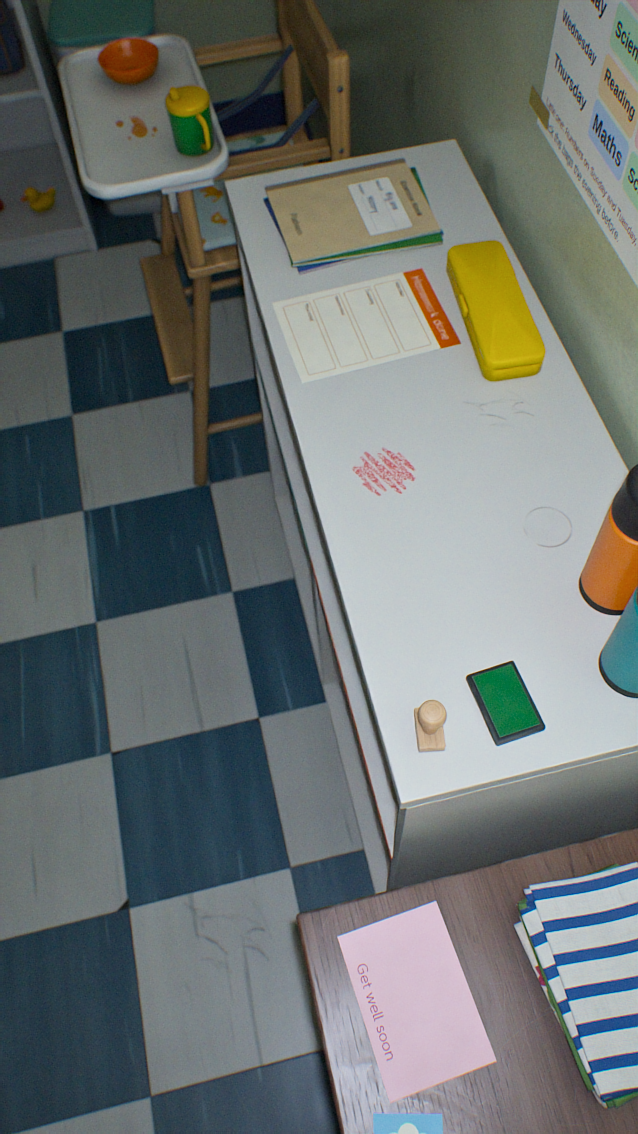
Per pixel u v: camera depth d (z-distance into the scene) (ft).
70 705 5.948
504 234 4.012
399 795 2.717
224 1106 4.725
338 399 3.545
